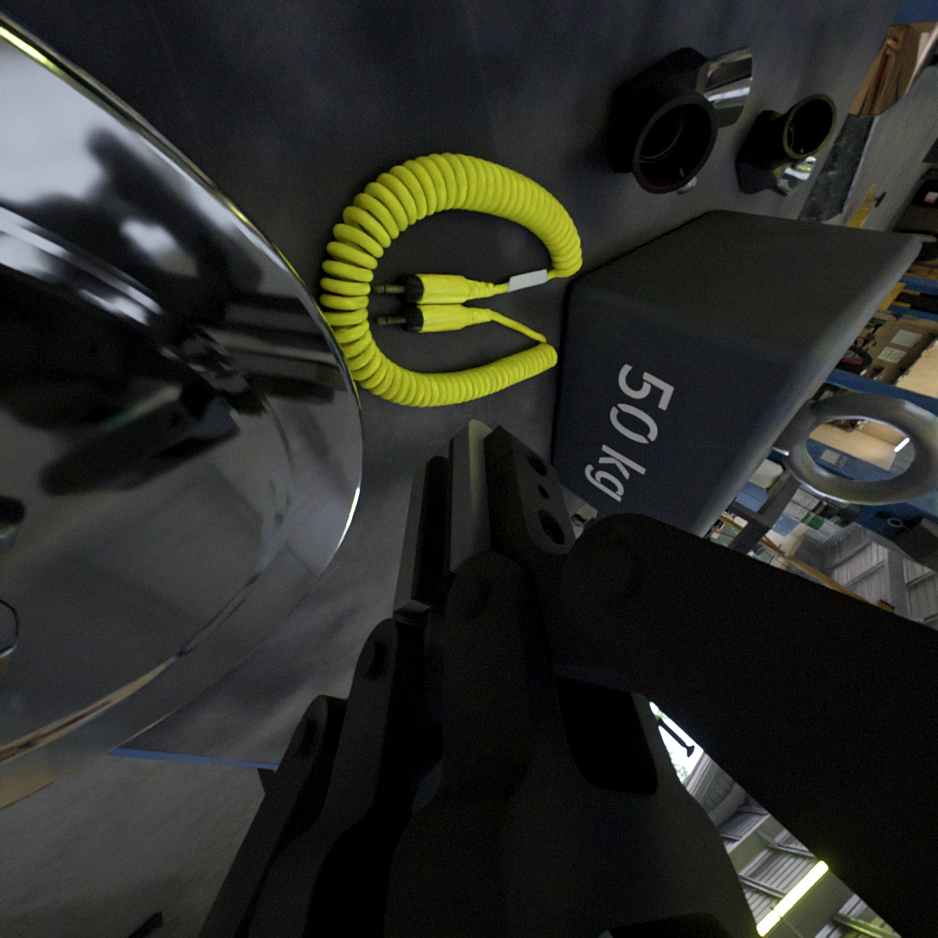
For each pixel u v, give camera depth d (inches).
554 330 10.57
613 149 8.44
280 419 3.38
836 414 9.85
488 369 8.79
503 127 6.42
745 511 56.07
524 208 6.79
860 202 140.04
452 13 5.08
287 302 2.91
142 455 2.77
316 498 4.14
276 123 4.48
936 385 273.29
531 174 7.30
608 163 8.56
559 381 11.95
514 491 2.28
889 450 306.98
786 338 6.94
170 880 57.66
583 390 11.23
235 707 9.76
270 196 4.79
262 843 2.02
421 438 9.17
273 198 4.82
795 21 10.62
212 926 1.97
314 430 3.67
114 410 2.52
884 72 40.79
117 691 3.68
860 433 322.30
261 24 3.99
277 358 3.08
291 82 4.38
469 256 7.33
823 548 415.30
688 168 7.44
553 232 7.68
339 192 5.28
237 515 3.56
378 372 6.52
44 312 2.08
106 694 3.61
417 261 6.64
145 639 3.59
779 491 58.31
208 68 3.91
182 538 3.31
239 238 2.51
